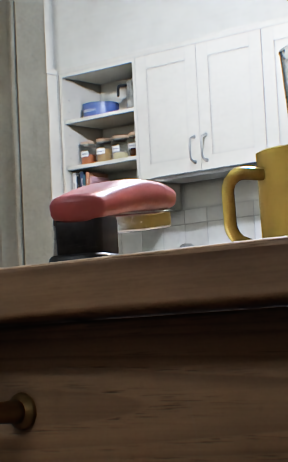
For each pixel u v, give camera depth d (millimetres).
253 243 613
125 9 7558
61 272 688
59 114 7391
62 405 754
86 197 755
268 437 665
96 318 761
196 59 6797
